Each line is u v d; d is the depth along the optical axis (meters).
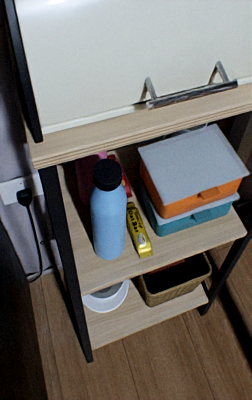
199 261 0.993
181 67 0.361
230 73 0.396
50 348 1.067
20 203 0.831
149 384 1.022
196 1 0.324
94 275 0.666
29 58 0.298
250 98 0.409
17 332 0.733
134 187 0.786
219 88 0.359
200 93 0.354
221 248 1.278
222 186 0.654
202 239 0.718
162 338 1.095
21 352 0.725
